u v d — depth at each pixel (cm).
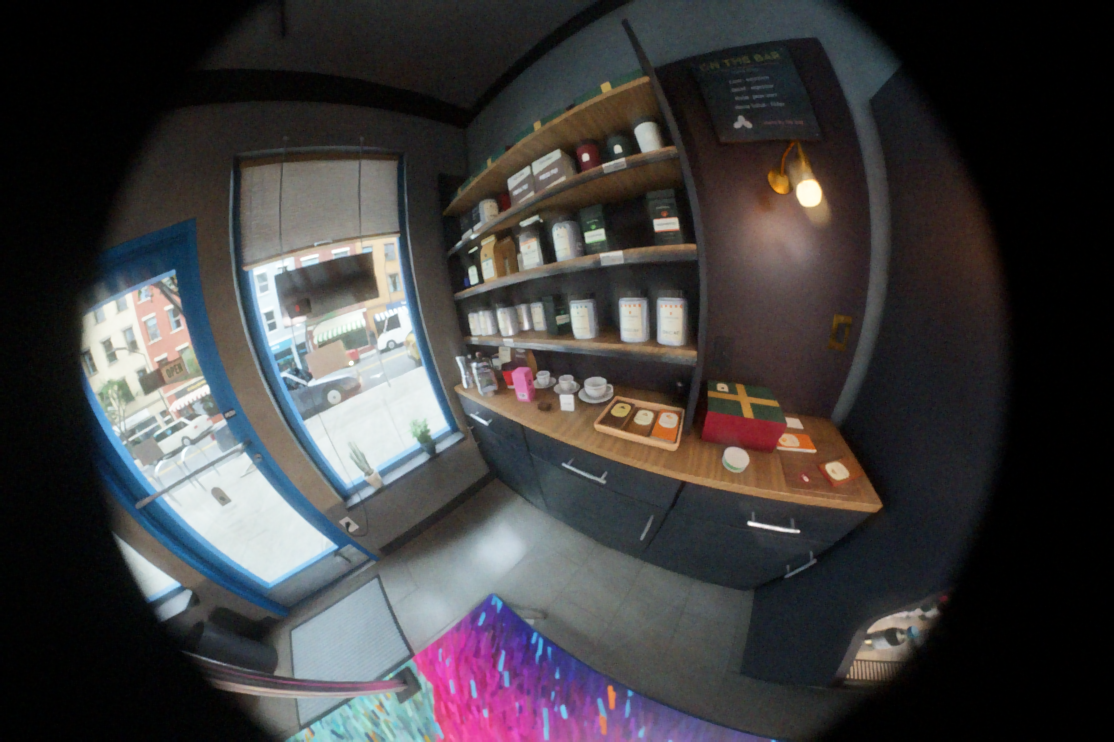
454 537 94.1
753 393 42.2
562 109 34.3
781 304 34.8
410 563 70.1
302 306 41.2
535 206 57.5
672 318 45.0
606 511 64.6
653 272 60.3
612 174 37.9
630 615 43.0
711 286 49.2
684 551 45.2
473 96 50.1
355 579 46.4
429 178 75.9
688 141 30.6
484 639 16.0
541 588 64.0
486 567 76.0
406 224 78.3
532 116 53.6
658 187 42.6
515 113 56.2
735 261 40.8
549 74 35.6
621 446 52.9
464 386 107.1
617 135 34.1
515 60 30.3
